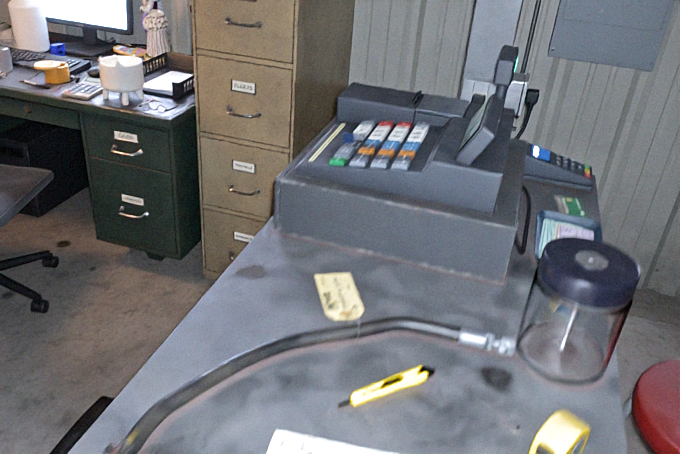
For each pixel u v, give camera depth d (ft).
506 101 4.849
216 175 7.729
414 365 2.854
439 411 2.622
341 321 3.090
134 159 7.622
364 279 3.418
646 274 9.019
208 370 2.636
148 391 2.599
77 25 8.950
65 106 7.435
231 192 7.782
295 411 2.564
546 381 2.827
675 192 8.355
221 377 2.635
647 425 3.904
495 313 3.239
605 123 8.210
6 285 7.665
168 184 7.646
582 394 2.772
